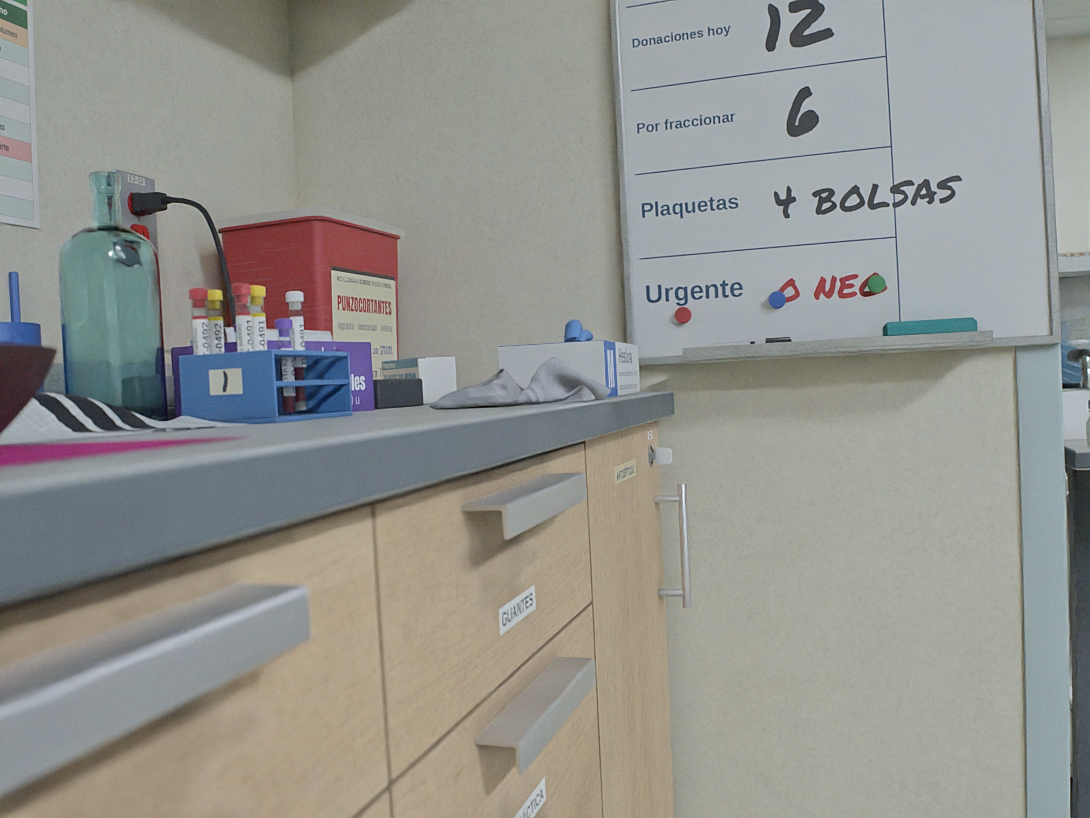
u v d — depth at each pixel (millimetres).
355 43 1485
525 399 891
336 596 491
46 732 268
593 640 962
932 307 1229
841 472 1287
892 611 1273
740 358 1305
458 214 1443
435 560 609
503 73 1412
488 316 1435
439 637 609
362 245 1299
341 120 1498
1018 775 1231
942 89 1213
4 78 983
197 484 354
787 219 1281
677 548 1361
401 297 1479
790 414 1305
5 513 271
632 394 1193
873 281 1241
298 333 831
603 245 1376
